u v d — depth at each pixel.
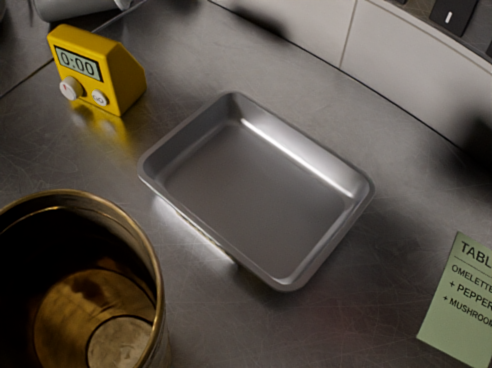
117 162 0.380
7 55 0.465
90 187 0.364
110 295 0.268
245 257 0.300
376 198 0.367
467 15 0.190
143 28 0.488
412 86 0.403
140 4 0.523
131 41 0.474
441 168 0.388
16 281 0.198
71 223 0.198
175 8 0.513
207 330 0.301
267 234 0.344
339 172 0.358
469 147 0.397
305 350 0.294
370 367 0.286
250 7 0.488
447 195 0.371
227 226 0.346
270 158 0.385
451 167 0.390
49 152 0.384
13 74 0.445
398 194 0.370
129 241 0.192
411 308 0.312
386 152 0.396
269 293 0.318
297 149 0.377
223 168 0.377
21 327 0.200
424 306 0.313
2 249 0.182
